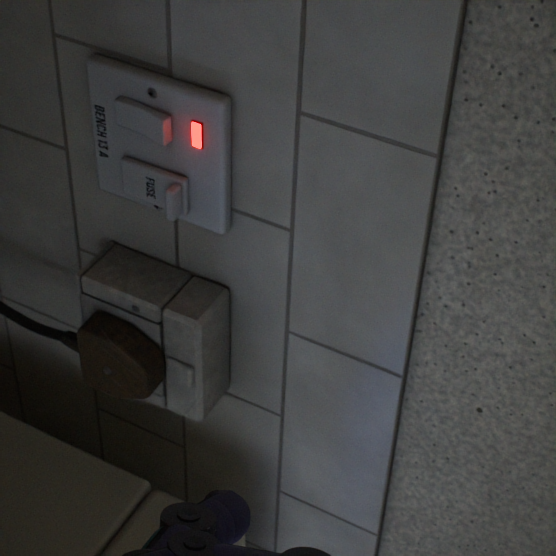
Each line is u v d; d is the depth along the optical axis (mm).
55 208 661
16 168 657
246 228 590
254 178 565
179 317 604
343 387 627
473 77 474
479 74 471
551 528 621
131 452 784
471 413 598
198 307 609
